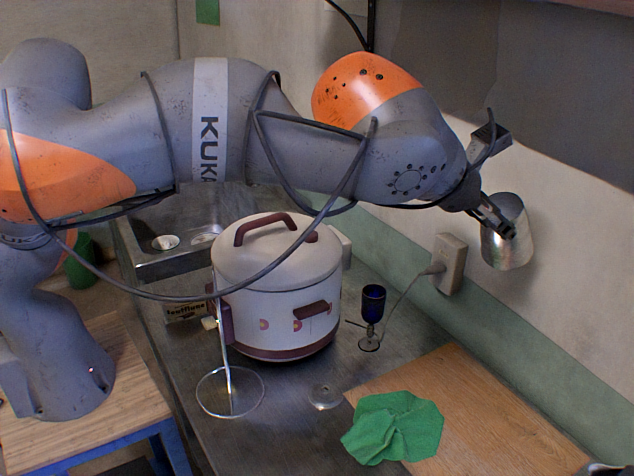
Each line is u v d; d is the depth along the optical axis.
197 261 1.402
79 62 0.459
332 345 1.038
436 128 0.486
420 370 0.962
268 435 0.825
